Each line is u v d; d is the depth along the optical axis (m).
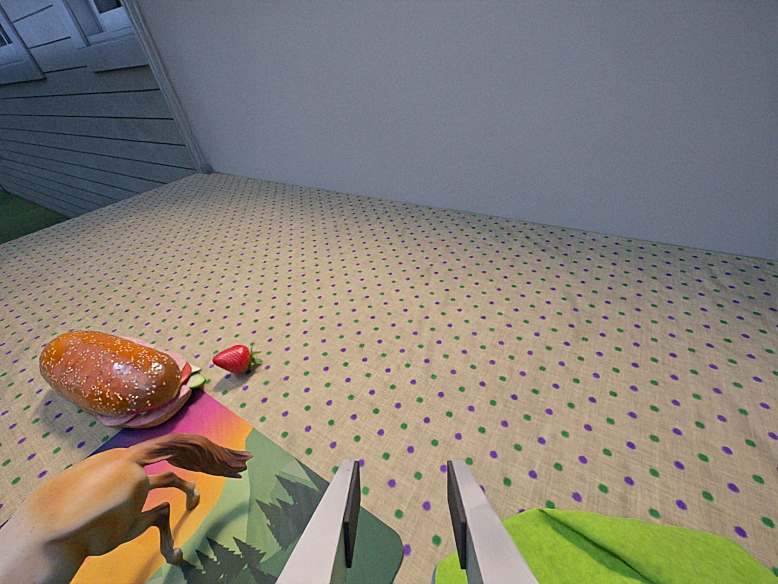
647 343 0.387
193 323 0.499
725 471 0.275
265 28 0.724
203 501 0.293
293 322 0.478
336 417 0.349
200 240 0.729
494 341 0.413
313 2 0.634
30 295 0.611
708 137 0.448
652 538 0.226
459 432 0.323
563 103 0.513
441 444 0.315
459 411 0.341
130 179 2.006
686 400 0.327
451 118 0.618
